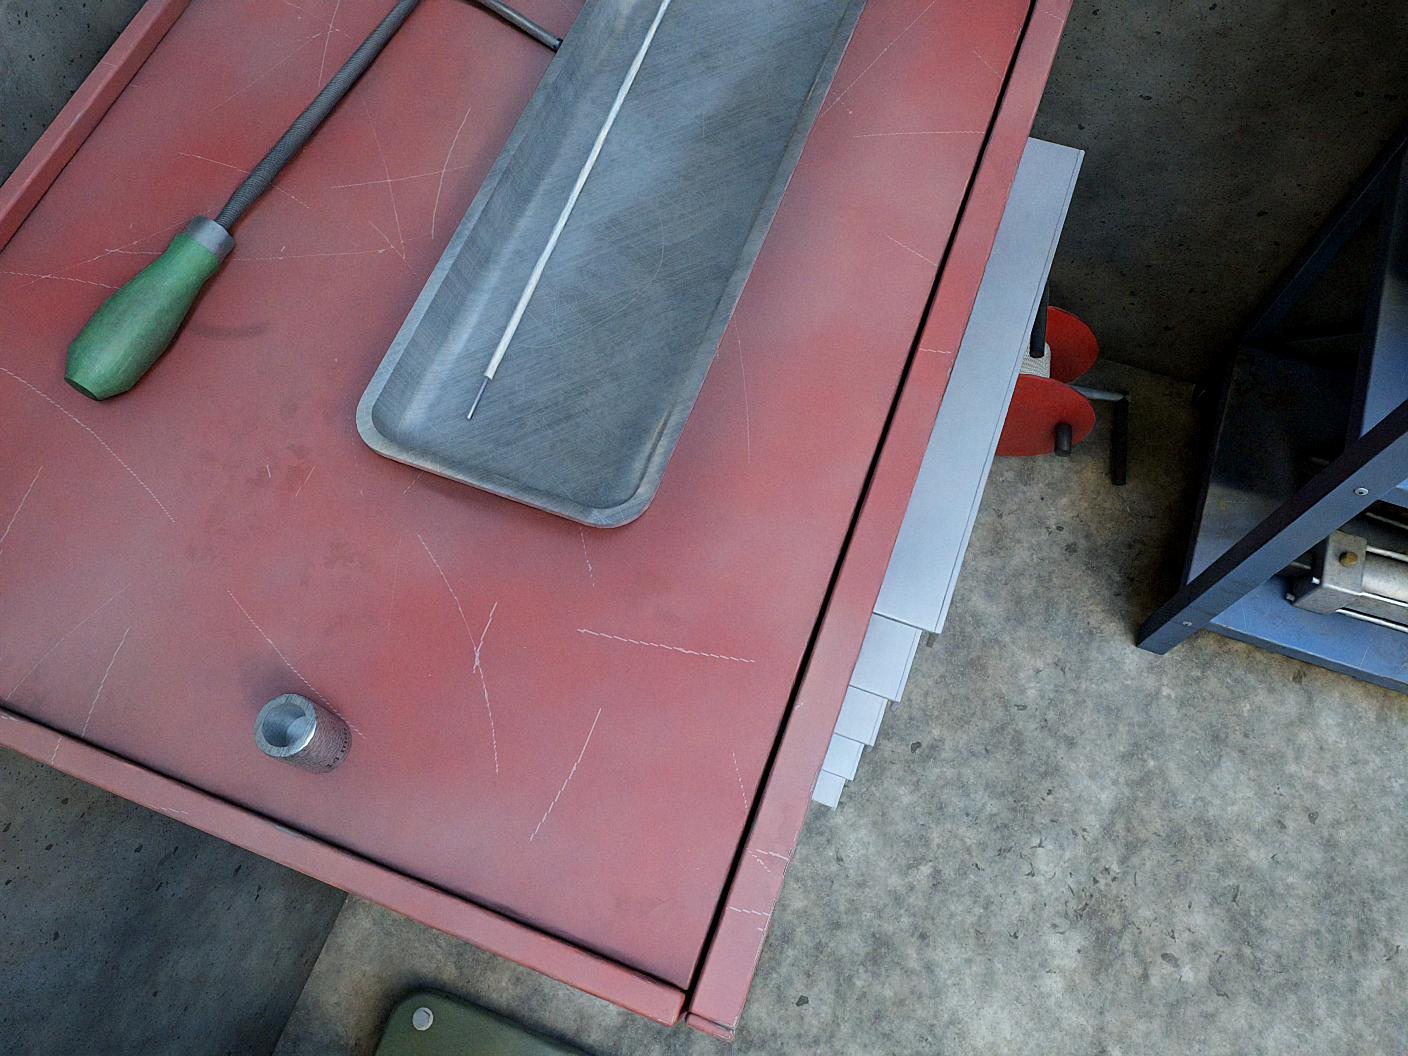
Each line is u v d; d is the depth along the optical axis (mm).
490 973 1235
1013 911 1239
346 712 404
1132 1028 1186
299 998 1232
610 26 523
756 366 457
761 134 503
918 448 434
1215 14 1002
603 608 416
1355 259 1201
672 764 391
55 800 718
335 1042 1212
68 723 406
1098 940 1223
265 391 462
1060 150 577
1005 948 1224
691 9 538
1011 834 1273
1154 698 1331
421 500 438
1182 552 1407
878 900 1250
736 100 512
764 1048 1193
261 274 487
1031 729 1322
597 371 455
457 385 455
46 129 547
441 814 387
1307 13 969
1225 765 1296
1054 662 1355
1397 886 1234
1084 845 1265
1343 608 1215
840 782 1028
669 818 383
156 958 904
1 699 411
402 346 433
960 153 499
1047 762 1305
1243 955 1211
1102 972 1210
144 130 525
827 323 465
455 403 451
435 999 1181
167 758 399
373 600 421
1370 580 1165
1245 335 1329
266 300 481
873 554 417
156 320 454
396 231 494
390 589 423
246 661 413
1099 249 1333
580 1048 1200
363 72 535
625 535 428
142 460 451
